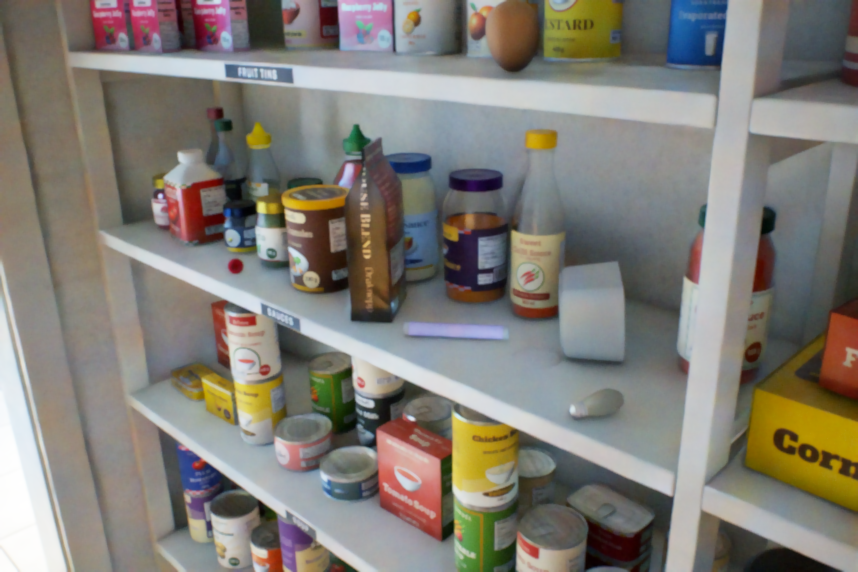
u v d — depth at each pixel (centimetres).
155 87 127.4
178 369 138.1
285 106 129.1
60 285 123.6
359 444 114.5
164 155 131.4
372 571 92.0
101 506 138.1
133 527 144.0
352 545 95.6
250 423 116.4
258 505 150.6
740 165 47.9
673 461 59.0
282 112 130.1
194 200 111.8
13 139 111.8
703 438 55.1
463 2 97.0
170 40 102.0
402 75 66.2
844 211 67.7
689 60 62.7
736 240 49.7
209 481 140.6
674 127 81.8
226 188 122.6
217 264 106.0
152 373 139.5
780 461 55.4
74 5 112.9
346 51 94.2
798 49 71.0
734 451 64.0
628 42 82.8
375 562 92.6
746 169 48.2
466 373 73.7
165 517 146.0
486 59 77.2
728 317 51.8
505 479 83.6
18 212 114.8
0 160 111.2
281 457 111.3
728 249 50.0
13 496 232.6
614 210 89.8
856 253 72.2
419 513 97.1
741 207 49.0
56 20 113.7
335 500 104.1
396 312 87.3
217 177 113.3
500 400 68.8
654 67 65.6
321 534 98.3
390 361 78.3
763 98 45.8
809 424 53.0
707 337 52.8
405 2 82.7
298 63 77.9
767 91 47.8
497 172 88.9
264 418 116.0
